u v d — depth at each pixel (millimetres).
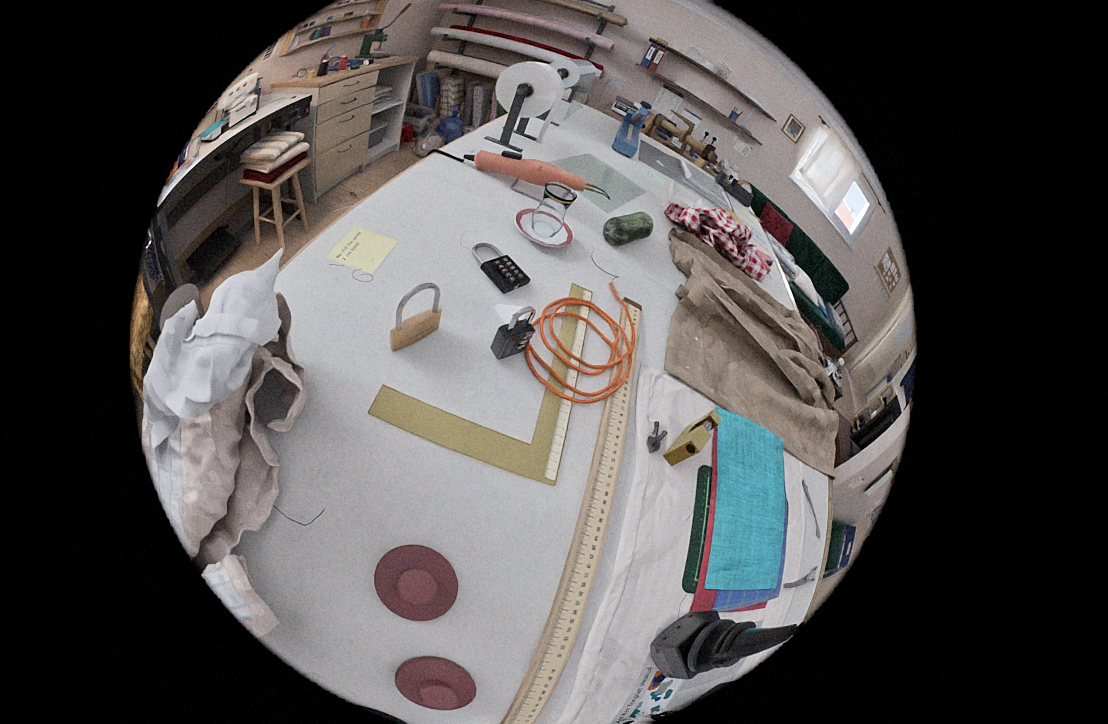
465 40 2163
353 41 1399
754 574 313
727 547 330
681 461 371
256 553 195
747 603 288
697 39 1594
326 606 197
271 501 221
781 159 2093
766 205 2309
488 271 459
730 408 468
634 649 243
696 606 282
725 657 154
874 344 2610
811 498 436
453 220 516
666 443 405
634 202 780
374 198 494
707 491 380
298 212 1410
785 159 2069
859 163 1446
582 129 1031
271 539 211
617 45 1942
